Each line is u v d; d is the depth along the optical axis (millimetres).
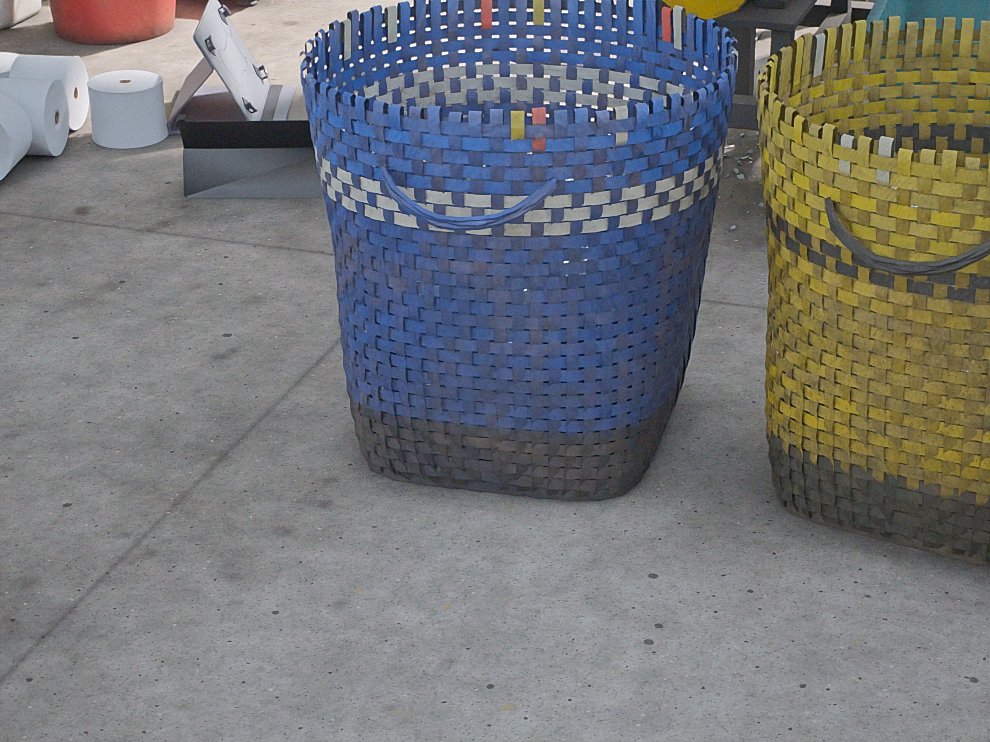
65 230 3182
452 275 2259
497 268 2241
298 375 2710
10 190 3343
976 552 2253
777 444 2330
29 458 2509
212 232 3168
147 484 2447
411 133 2184
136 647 2132
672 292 2334
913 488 2241
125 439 2551
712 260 3046
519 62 2616
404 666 2095
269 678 2078
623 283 2276
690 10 2949
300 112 3682
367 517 2370
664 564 2269
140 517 2376
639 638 2137
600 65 2591
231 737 1989
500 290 2256
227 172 3295
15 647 2134
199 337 2821
